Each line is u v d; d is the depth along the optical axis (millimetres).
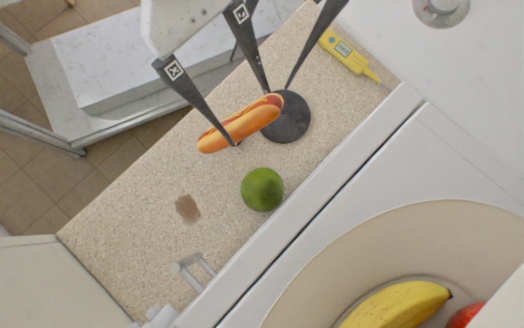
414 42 692
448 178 379
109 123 1434
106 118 1437
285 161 644
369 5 704
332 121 656
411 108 392
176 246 619
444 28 696
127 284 609
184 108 1602
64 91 1453
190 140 649
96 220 625
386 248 349
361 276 348
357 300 350
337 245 341
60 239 620
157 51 371
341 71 672
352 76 670
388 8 703
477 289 350
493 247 348
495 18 700
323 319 343
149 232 622
